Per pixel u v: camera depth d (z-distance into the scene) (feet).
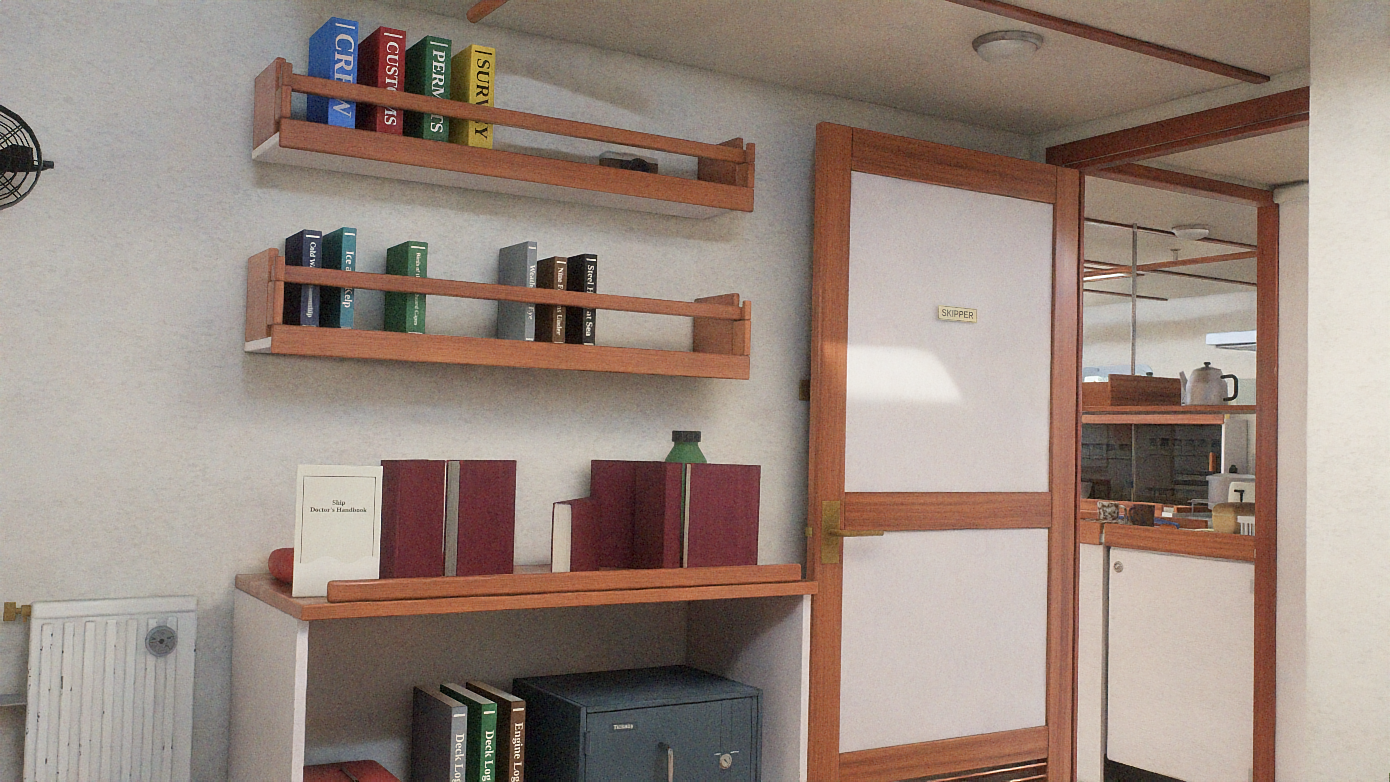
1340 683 7.269
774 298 9.944
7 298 7.175
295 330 7.314
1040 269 10.715
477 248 8.658
